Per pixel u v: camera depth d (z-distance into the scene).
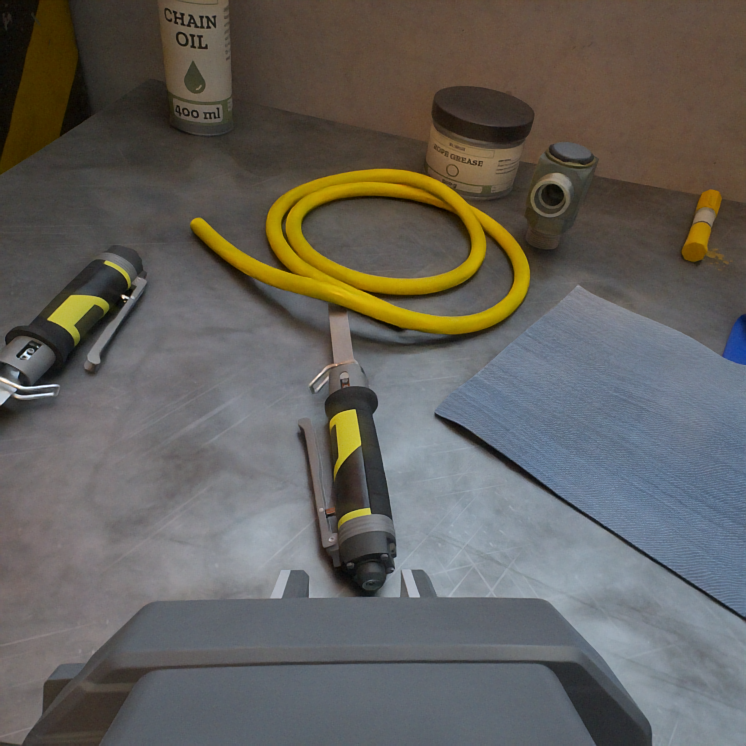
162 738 0.108
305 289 0.493
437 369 0.489
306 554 0.358
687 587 0.378
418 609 0.148
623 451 0.448
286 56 0.815
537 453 0.435
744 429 0.470
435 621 0.143
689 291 0.624
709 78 0.754
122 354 0.455
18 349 0.406
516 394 0.477
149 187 0.628
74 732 0.128
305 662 0.130
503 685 0.125
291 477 0.395
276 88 0.841
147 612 0.145
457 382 0.481
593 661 0.136
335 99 0.836
